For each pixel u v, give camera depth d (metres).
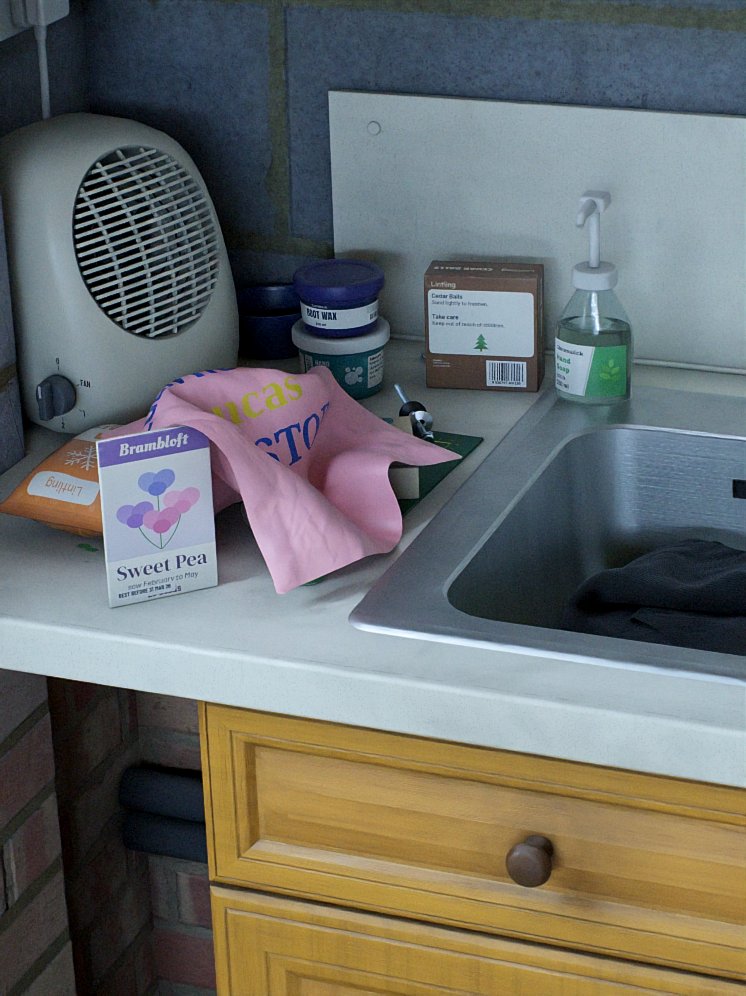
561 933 1.690
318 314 2.067
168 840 2.488
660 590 1.849
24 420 2.078
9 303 1.958
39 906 2.135
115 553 1.732
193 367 2.057
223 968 1.813
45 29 2.066
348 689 1.653
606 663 1.644
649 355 2.149
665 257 2.109
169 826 2.492
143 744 2.529
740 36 2.025
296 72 2.181
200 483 1.738
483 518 1.861
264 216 2.247
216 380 1.833
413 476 1.889
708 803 1.609
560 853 1.668
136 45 2.228
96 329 1.982
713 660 1.641
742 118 2.039
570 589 2.028
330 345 2.065
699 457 2.006
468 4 2.099
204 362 2.068
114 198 2.030
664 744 1.580
